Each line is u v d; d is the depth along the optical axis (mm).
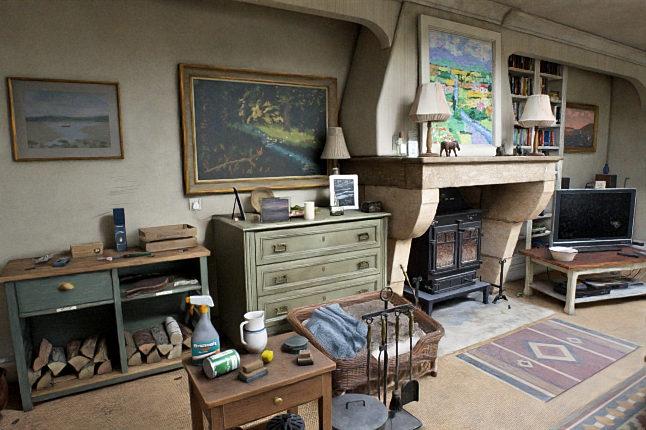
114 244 2802
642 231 5781
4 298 2504
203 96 2972
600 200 3990
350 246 2953
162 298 2977
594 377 2564
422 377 2629
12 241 2494
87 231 2707
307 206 2786
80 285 2345
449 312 3662
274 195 3376
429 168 2828
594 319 3475
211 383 1444
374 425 1733
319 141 3509
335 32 3483
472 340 3101
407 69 3218
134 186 2825
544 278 4665
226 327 3040
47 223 2582
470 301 3925
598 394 2377
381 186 3197
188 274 2960
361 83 3378
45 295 2259
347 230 2933
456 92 3469
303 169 3462
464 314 3610
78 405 2334
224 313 3051
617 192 3998
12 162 2447
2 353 2529
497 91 3709
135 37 2712
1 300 2497
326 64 3476
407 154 3069
